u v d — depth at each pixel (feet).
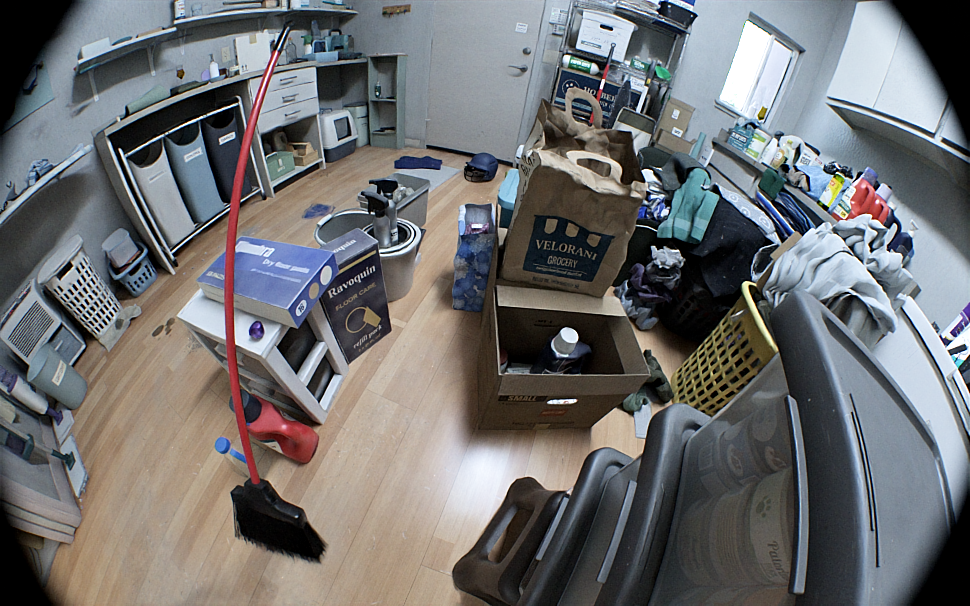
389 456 2.497
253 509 1.550
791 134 3.810
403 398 2.923
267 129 4.333
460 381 3.156
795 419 0.279
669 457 0.703
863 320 0.930
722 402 2.469
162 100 1.975
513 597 1.174
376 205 2.757
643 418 3.067
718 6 2.695
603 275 2.357
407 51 5.978
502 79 6.086
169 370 2.435
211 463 1.965
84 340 2.085
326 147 6.485
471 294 3.609
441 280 4.187
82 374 1.763
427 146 8.175
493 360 2.165
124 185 1.972
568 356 2.574
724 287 2.747
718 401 2.627
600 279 2.414
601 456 1.244
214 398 2.420
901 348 0.754
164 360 2.493
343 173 6.494
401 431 2.684
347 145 7.142
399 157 7.520
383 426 2.685
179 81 2.575
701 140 5.087
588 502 1.090
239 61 2.981
